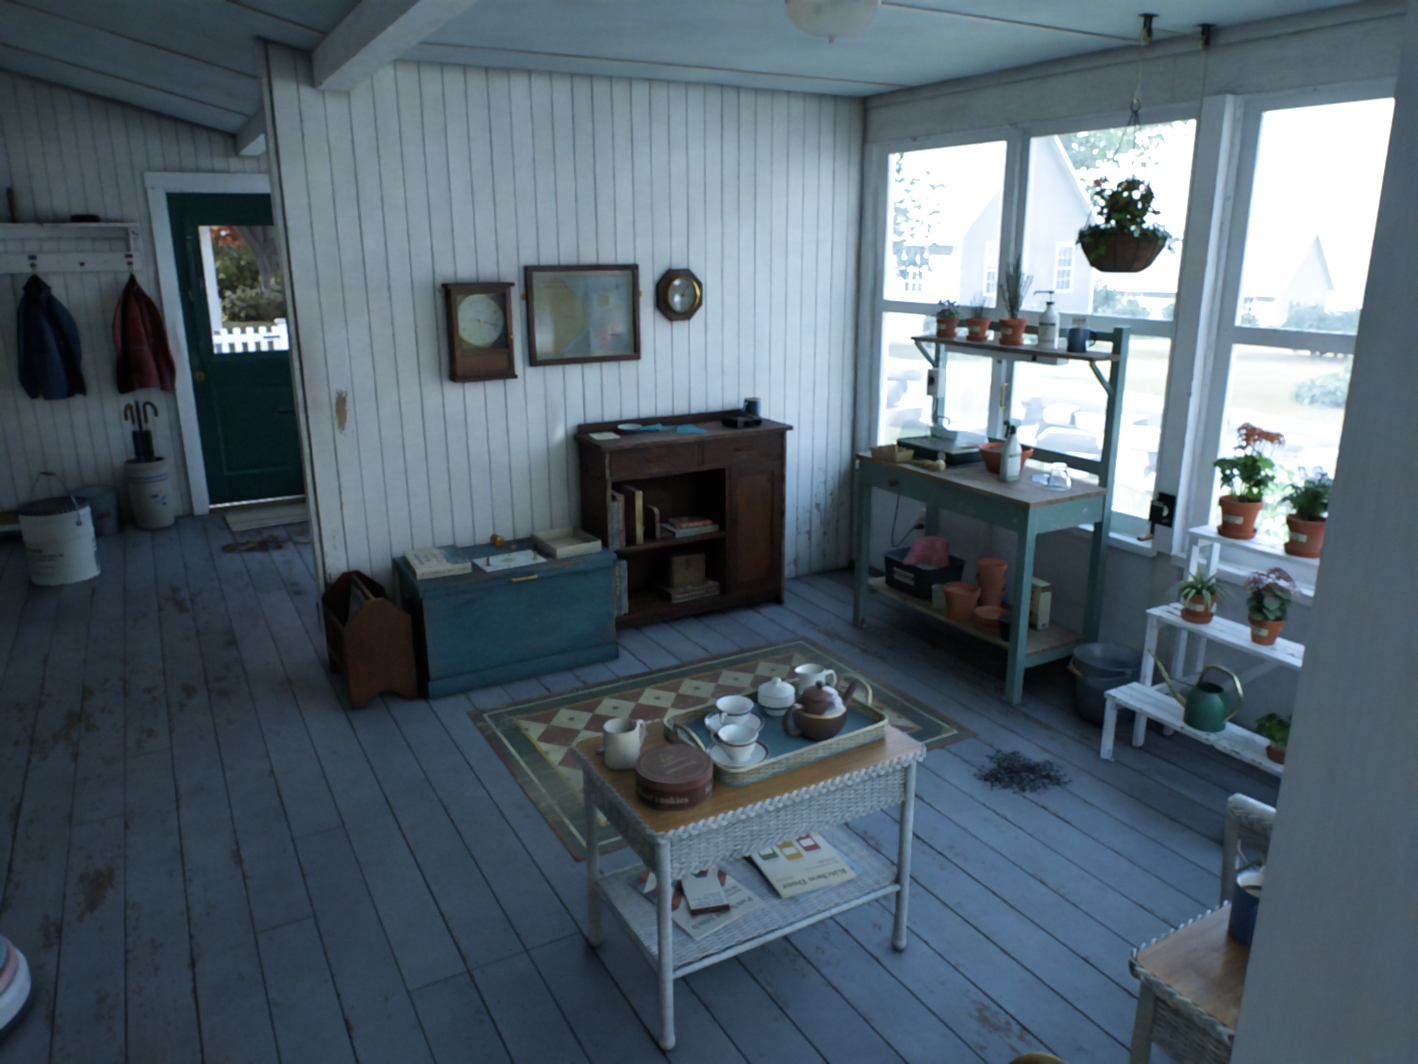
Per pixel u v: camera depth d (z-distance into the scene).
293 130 3.633
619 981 2.387
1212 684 3.126
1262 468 3.137
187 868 2.822
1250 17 3.059
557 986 2.372
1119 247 3.108
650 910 2.337
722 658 4.249
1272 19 3.073
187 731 3.625
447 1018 2.273
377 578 4.181
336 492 4.015
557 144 4.123
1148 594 3.810
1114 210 3.152
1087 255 3.222
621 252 4.372
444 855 2.886
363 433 4.014
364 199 3.808
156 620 4.705
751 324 4.783
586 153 4.191
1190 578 3.400
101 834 2.985
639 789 2.109
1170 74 3.411
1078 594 4.110
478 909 2.650
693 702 3.843
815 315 4.954
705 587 4.691
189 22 3.528
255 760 3.420
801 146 4.687
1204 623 3.239
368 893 2.714
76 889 2.726
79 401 6.081
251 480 6.810
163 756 3.445
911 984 2.373
